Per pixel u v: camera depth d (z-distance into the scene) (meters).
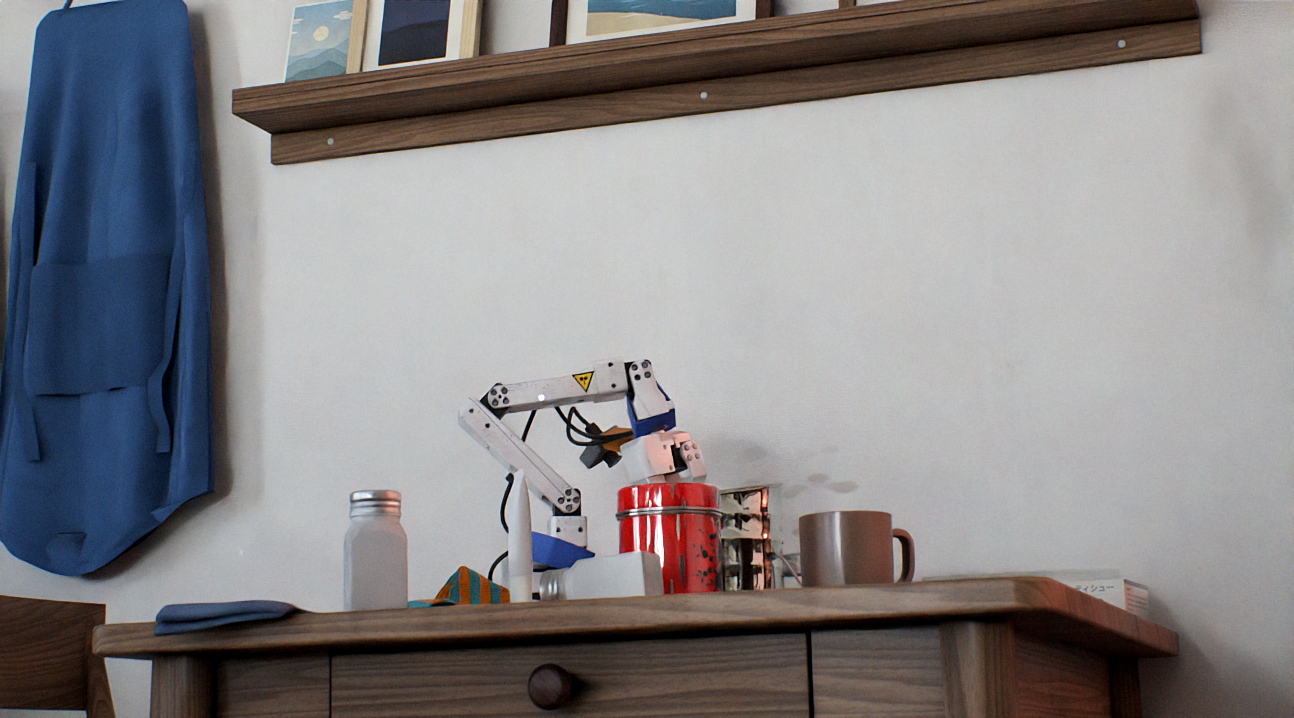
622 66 2.498
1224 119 2.372
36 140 2.777
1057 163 2.421
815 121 2.516
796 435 2.464
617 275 2.562
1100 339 2.375
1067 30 2.416
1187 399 2.336
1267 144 2.353
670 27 2.547
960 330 2.425
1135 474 2.340
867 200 2.482
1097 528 2.344
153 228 2.704
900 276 2.456
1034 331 2.399
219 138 2.759
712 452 2.491
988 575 2.267
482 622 1.670
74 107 2.762
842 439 2.446
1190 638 2.296
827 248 2.487
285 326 2.687
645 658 1.689
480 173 2.638
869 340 2.455
